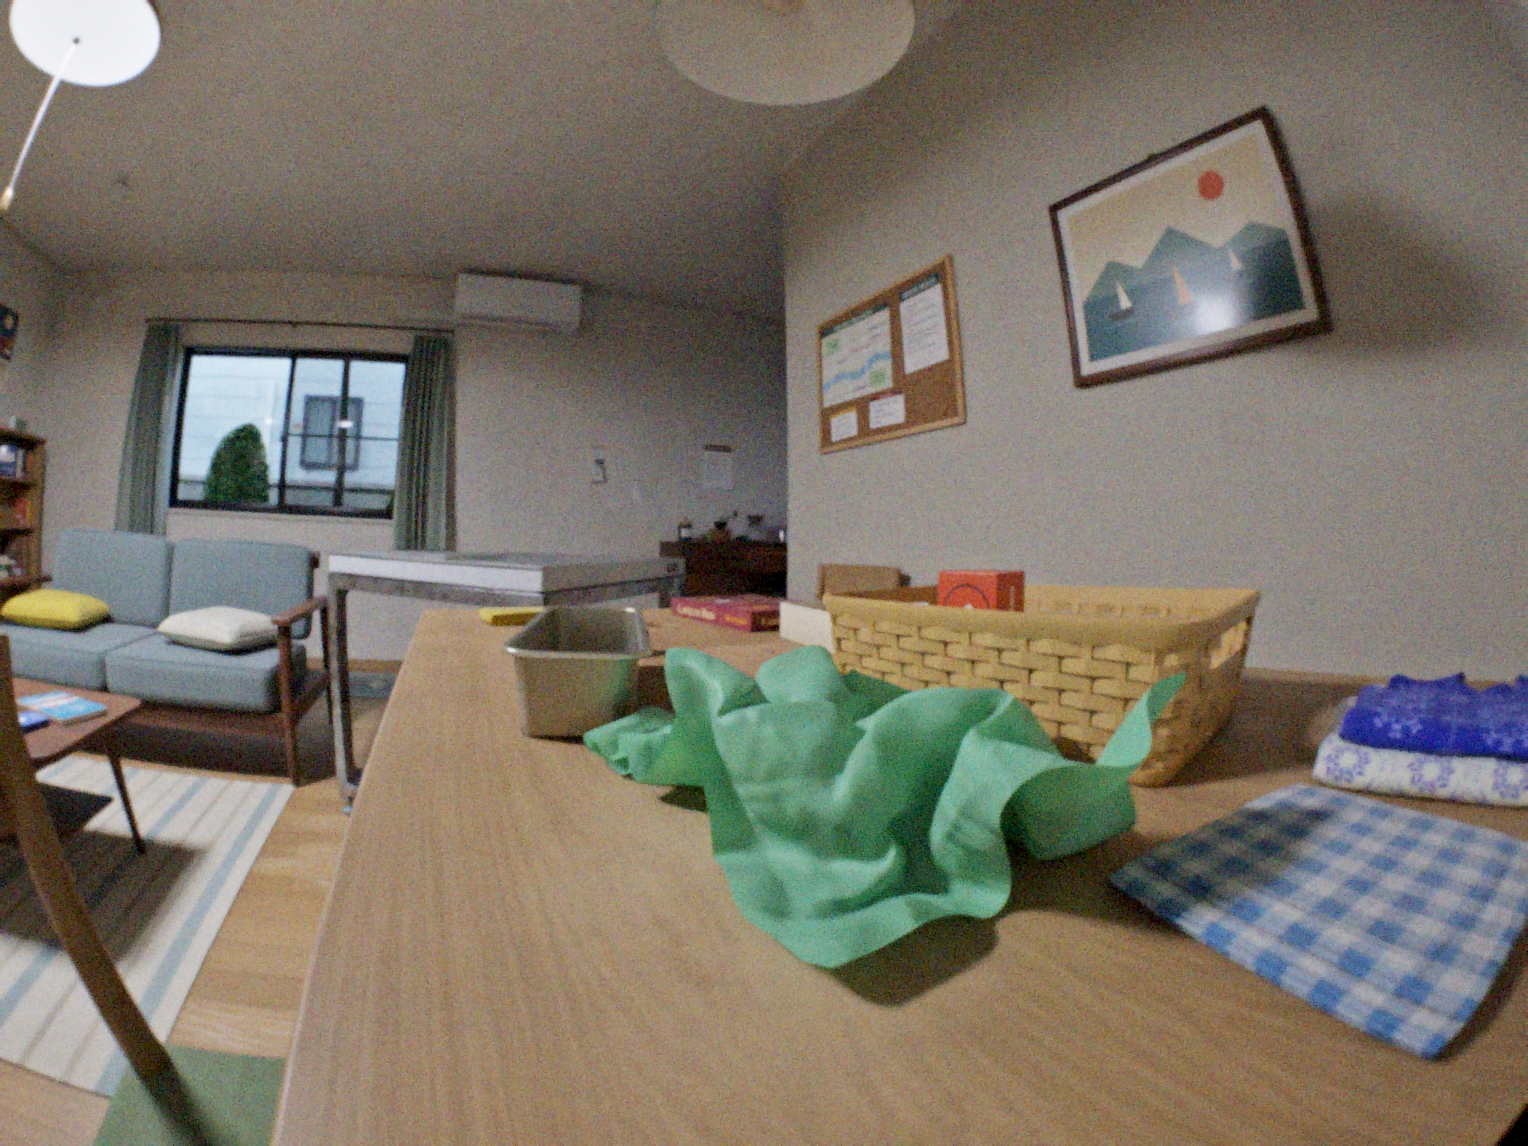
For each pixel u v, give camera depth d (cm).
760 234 328.4
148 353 293.0
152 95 158.4
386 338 364.9
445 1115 9.2
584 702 42.0
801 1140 9.0
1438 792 12.4
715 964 17.1
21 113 132.0
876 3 68.3
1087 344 120.3
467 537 374.7
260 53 156.9
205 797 138.1
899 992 14.7
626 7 163.7
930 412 172.6
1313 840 13.9
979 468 155.0
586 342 412.0
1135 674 27.6
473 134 230.4
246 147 210.6
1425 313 49.1
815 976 16.1
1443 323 45.9
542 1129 9.3
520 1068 11.5
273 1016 64.5
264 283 336.6
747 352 454.4
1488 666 35.8
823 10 75.0
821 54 80.4
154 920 76.4
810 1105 10.3
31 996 38.8
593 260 364.5
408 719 43.3
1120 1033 10.2
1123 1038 9.9
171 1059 21.5
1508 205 28.8
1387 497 58.0
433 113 212.6
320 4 142.1
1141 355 106.9
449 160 248.3
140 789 129.0
